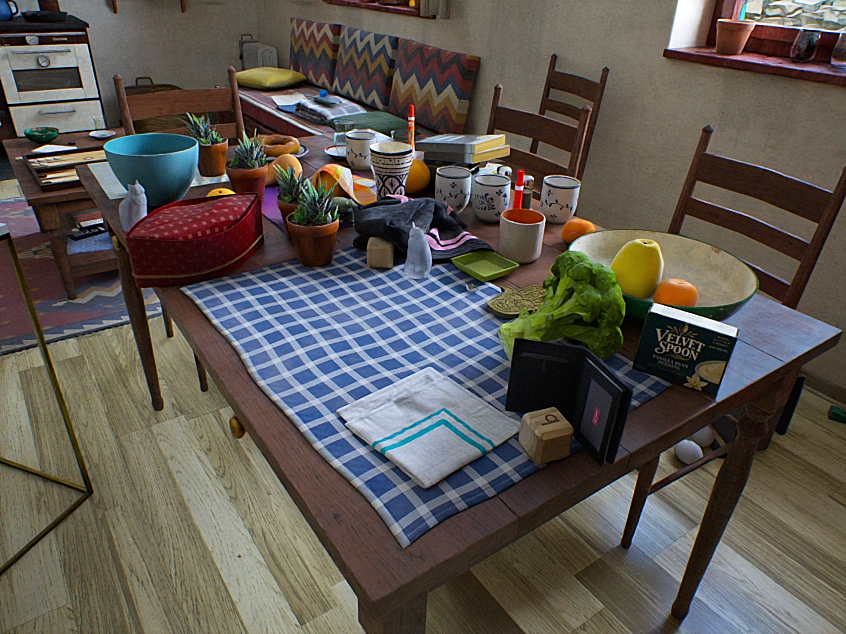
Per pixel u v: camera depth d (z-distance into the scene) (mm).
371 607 531
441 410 743
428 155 1453
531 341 697
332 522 598
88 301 2435
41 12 3917
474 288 1032
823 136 1877
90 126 4051
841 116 1825
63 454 1710
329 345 866
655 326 801
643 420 750
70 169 2435
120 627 1283
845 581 1446
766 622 1347
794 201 1358
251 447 1762
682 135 2254
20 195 3436
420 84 3240
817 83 1854
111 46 4549
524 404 740
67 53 3802
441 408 746
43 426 1806
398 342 879
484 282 1051
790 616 1362
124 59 4633
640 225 2510
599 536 1533
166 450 1739
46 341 2180
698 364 790
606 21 2389
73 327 2267
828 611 1376
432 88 3164
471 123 3200
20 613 1301
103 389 1967
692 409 772
